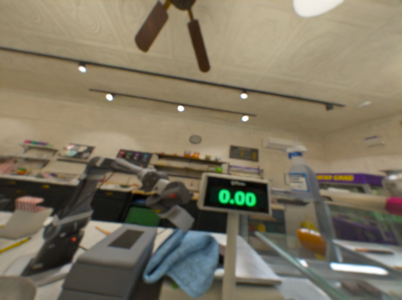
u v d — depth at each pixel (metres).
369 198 0.288
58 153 2.075
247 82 1.516
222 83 1.580
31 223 0.414
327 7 0.533
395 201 0.300
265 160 2.461
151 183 0.280
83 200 0.341
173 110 2.409
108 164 0.375
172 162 2.224
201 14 0.934
